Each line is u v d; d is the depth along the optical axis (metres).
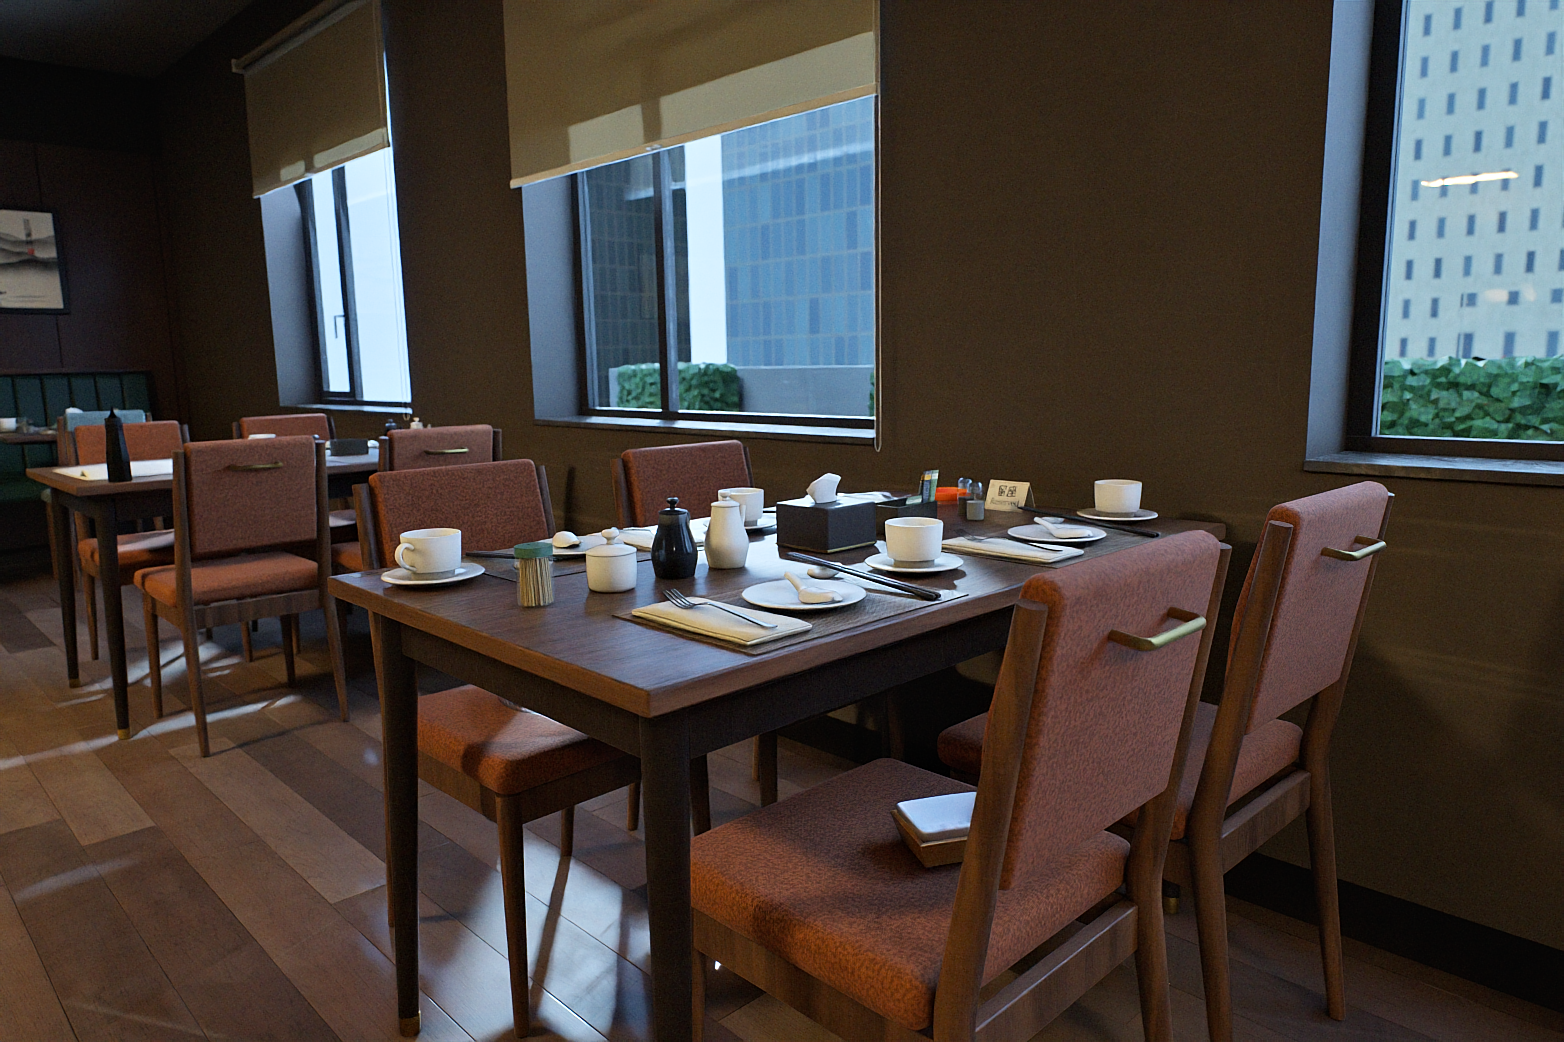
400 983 1.639
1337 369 1.898
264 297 5.517
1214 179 1.886
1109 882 1.231
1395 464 1.725
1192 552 1.054
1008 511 2.064
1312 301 1.793
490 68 3.616
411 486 1.907
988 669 2.387
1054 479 2.202
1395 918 1.818
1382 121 1.857
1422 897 1.783
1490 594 1.656
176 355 6.686
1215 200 1.890
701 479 2.373
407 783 1.584
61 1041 1.659
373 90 4.246
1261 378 1.870
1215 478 1.952
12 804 2.575
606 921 1.983
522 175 3.516
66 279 6.239
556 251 3.684
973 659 2.415
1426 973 1.768
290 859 2.258
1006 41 2.156
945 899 1.139
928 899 1.139
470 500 1.983
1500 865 1.692
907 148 2.372
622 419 3.525
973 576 1.465
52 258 6.157
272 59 4.999
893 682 1.344
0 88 5.932
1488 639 1.665
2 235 5.983
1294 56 1.766
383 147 4.170
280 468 2.915
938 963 1.025
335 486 3.389
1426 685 1.738
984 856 0.925
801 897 1.149
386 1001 1.747
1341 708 1.840
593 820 2.422
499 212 3.690
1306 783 1.607
